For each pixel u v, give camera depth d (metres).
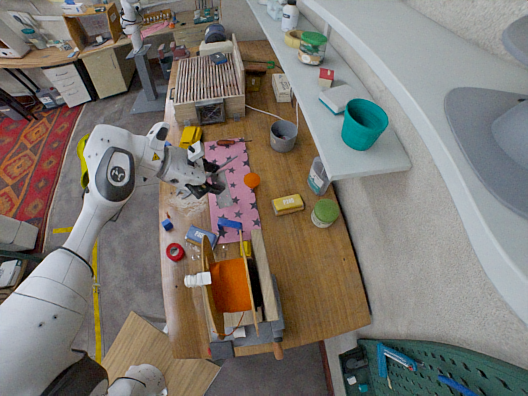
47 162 2.112
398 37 0.263
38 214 1.790
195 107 1.015
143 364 0.751
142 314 0.933
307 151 1.062
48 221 1.763
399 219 0.596
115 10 1.905
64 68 2.034
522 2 0.244
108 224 1.805
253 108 1.159
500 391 0.306
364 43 0.233
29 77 2.454
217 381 1.274
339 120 0.566
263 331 0.501
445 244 0.415
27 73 2.412
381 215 0.687
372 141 0.487
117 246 1.720
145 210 1.883
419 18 0.331
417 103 0.181
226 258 0.830
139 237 1.769
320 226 0.880
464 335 0.357
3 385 0.215
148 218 1.850
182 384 0.729
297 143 1.082
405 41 0.259
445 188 0.409
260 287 0.381
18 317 0.230
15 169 2.060
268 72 1.349
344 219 0.960
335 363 1.139
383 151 0.525
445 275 0.410
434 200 0.449
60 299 0.260
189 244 0.849
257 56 1.443
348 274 0.806
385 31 0.269
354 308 0.745
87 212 0.454
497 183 0.138
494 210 0.130
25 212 1.793
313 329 0.713
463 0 0.291
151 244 1.748
